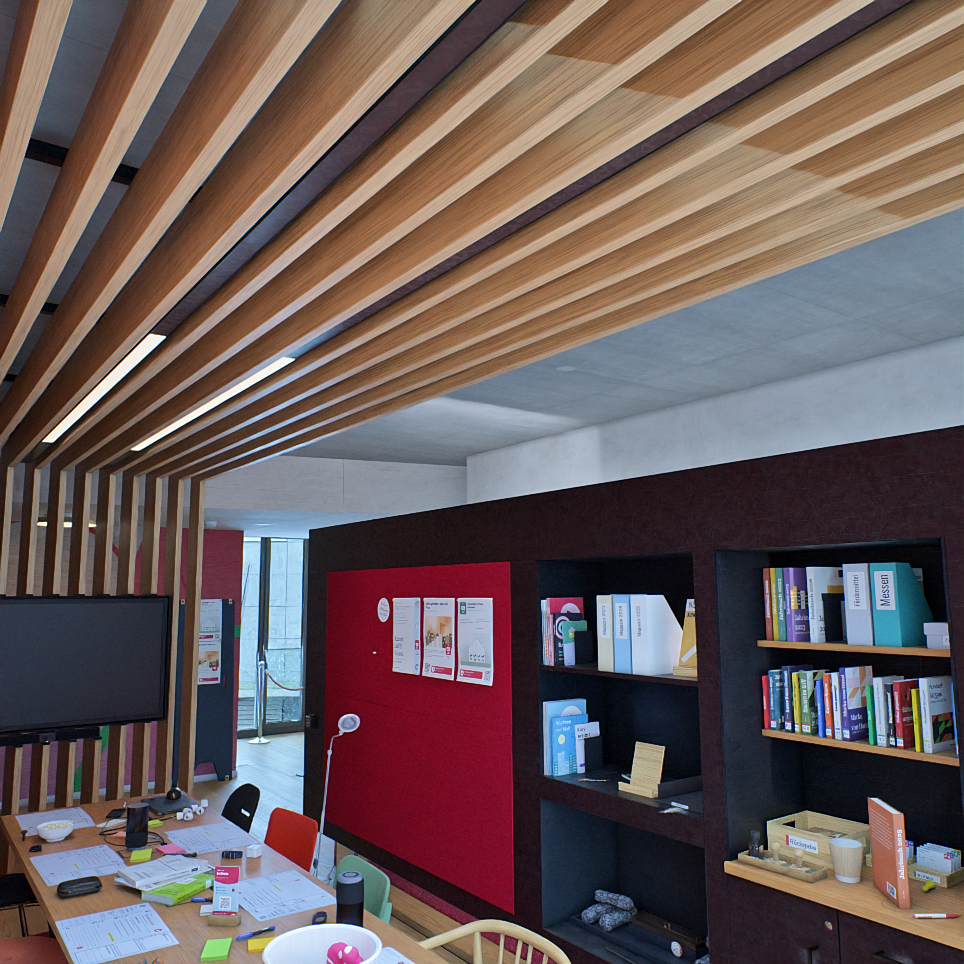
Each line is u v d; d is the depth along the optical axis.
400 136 1.579
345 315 2.494
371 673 4.886
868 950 2.377
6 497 5.333
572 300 2.377
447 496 7.151
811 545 2.638
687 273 2.191
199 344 3.112
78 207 1.791
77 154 1.810
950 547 2.274
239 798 4.393
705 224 1.953
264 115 1.759
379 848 4.669
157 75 1.338
